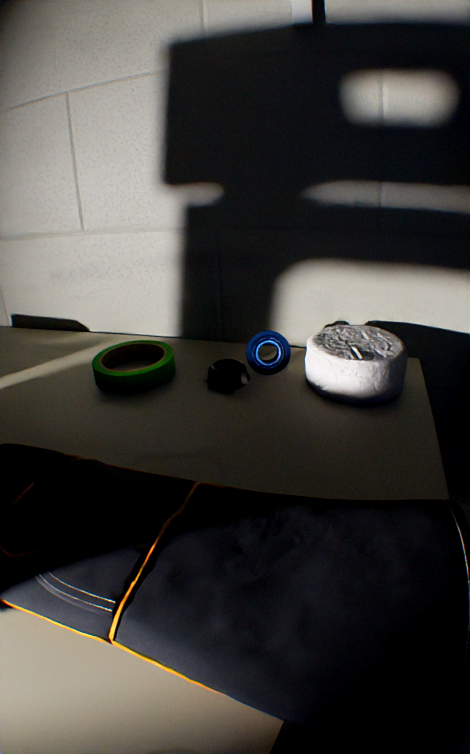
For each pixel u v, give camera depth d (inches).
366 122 16.14
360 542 9.12
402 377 16.41
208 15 15.77
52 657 7.74
